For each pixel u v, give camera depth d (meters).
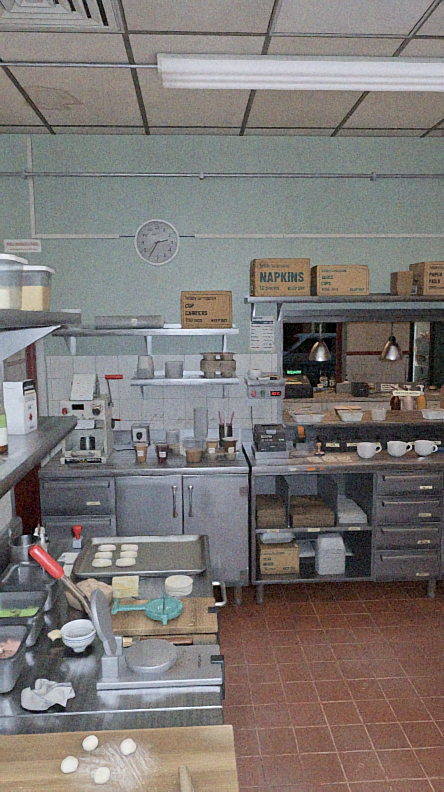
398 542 3.541
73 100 3.206
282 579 3.570
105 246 3.894
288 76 2.730
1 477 1.368
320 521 3.563
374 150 3.908
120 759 1.116
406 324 8.627
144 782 1.060
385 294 4.033
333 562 3.632
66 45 2.560
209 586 1.900
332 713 2.622
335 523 3.601
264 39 2.521
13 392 1.858
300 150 3.882
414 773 2.272
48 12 2.241
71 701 1.333
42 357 3.954
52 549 2.215
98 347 3.979
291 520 3.586
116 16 2.322
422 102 3.279
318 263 3.986
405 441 3.832
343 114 3.462
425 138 3.916
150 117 3.488
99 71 2.832
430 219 3.988
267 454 3.600
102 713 1.293
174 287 3.954
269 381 3.812
